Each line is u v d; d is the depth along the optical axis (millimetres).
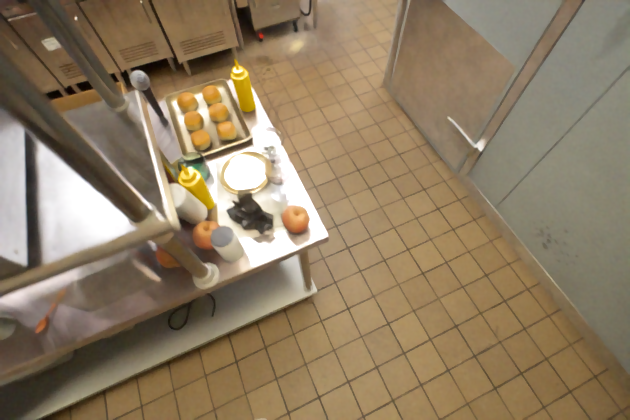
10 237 490
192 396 1556
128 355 1393
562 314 1716
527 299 1755
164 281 867
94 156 418
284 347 1654
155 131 1117
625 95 1110
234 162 1048
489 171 1839
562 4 1184
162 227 559
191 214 806
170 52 2451
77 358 1389
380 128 2336
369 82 2562
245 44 2804
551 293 1751
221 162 1051
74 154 393
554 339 1659
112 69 2375
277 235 927
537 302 1747
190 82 2587
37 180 599
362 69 2635
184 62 2501
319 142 2282
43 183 595
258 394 1557
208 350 1651
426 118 2187
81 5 1999
